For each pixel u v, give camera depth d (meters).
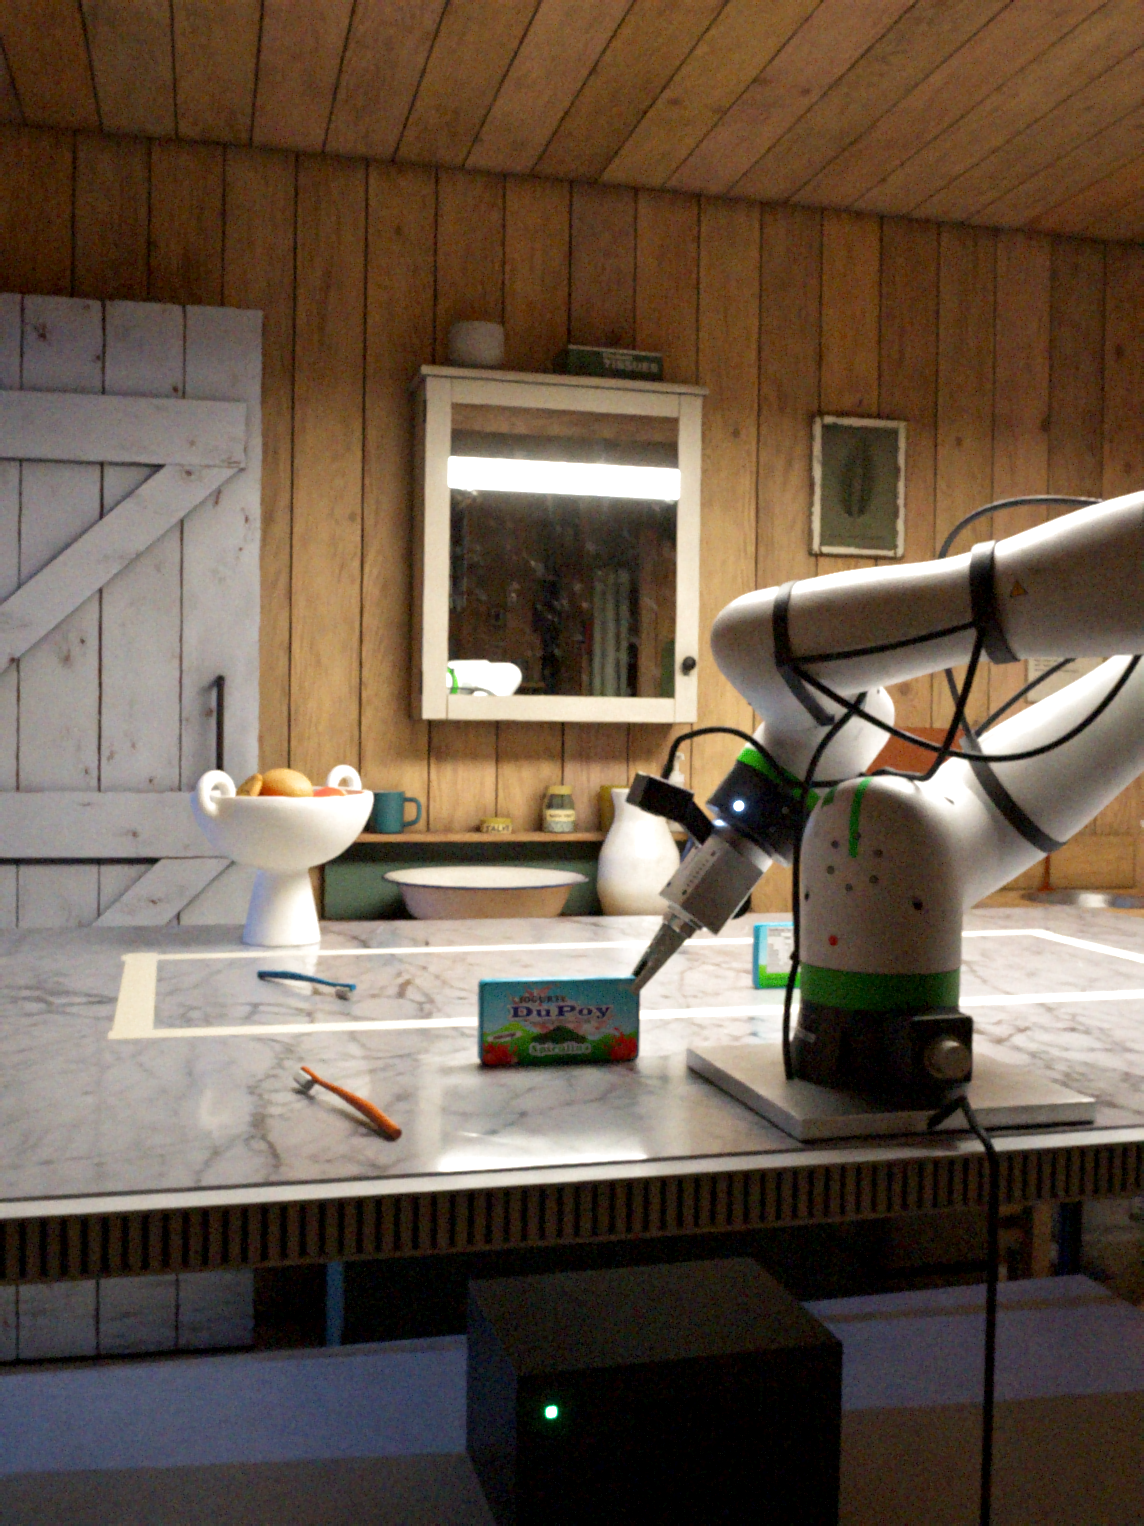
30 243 2.773
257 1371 2.169
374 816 2.886
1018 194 3.058
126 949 1.981
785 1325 1.807
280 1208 0.962
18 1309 2.675
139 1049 1.379
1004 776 1.320
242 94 2.624
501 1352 1.735
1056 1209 3.027
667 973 1.855
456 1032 1.479
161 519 2.678
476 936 2.156
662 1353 1.721
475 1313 1.887
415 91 2.608
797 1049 1.238
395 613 2.960
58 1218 0.922
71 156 2.786
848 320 3.185
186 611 2.709
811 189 3.054
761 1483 1.736
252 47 2.439
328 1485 1.844
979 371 3.265
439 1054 1.379
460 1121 1.146
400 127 2.765
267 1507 1.788
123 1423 1.997
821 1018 1.217
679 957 1.986
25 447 2.624
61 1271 0.928
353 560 2.937
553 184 3.018
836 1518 1.763
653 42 2.404
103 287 2.808
